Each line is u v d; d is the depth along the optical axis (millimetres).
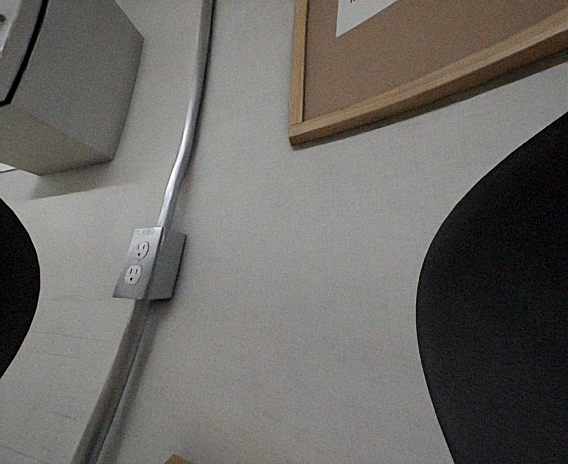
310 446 175
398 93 218
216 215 307
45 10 459
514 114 189
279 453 183
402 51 239
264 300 230
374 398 166
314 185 249
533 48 186
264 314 225
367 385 170
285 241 242
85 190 516
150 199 396
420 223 188
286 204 258
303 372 192
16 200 641
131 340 262
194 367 242
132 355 262
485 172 182
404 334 169
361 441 164
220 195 316
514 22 202
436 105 217
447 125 206
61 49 461
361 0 287
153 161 434
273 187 276
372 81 244
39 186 620
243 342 226
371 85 243
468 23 218
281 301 221
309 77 292
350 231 212
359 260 200
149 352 278
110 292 355
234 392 214
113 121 519
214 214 309
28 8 438
